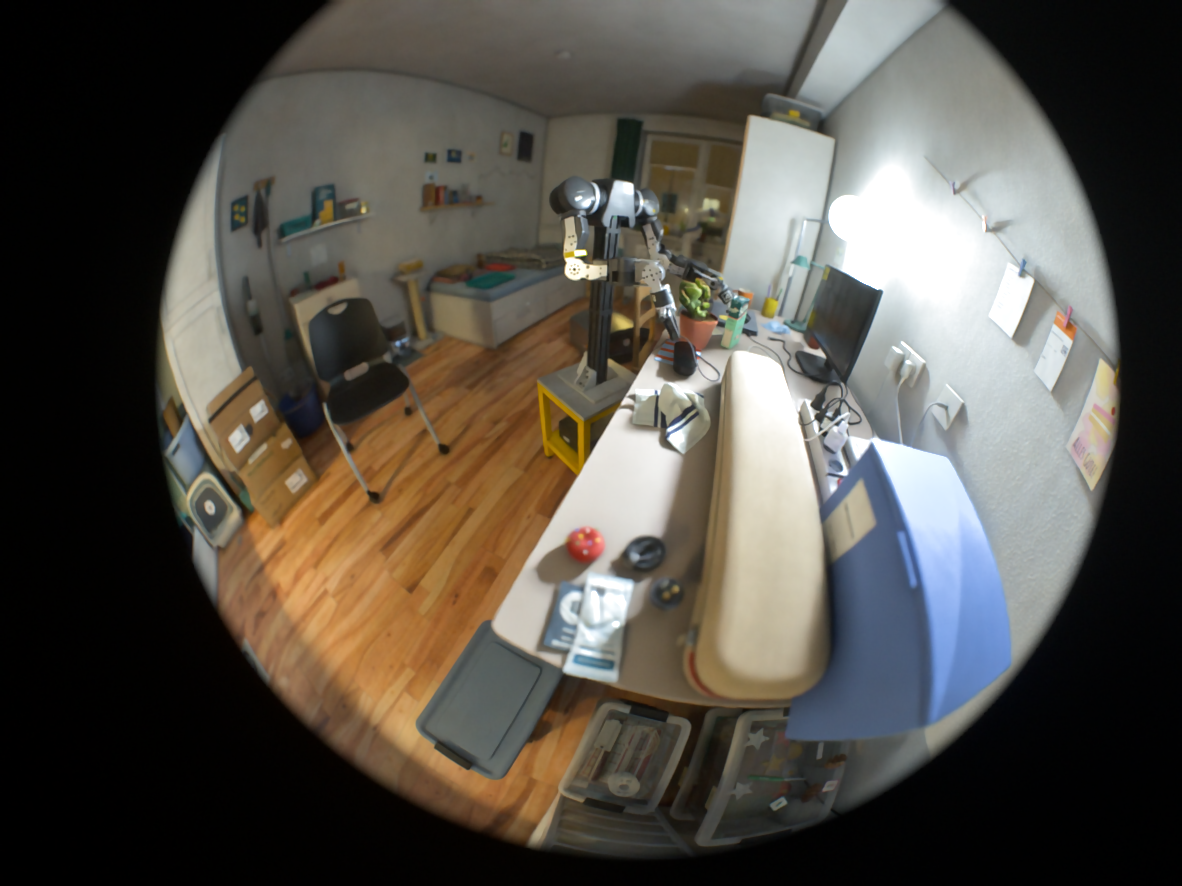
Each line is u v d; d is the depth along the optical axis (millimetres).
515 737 206
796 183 1366
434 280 2195
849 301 737
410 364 1895
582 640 239
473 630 633
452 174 2034
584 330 2234
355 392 918
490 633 398
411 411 1445
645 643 250
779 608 212
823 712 110
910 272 599
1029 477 131
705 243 3173
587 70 1598
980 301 313
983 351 305
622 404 650
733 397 552
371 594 574
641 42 1134
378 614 523
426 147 1607
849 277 751
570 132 2953
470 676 297
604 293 972
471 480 1184
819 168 1266
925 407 486
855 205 800
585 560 322
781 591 229
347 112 726
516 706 270
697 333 895
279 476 593
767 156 1340
